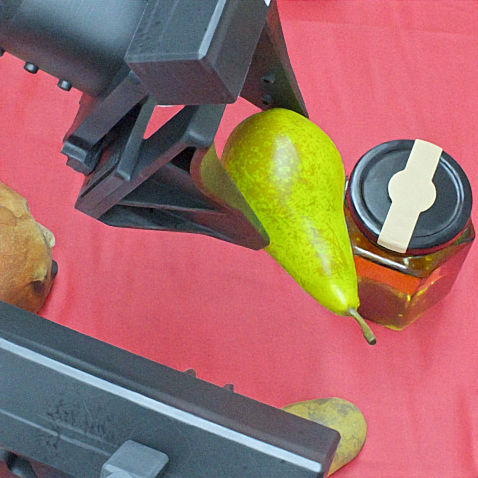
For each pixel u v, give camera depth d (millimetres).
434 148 609
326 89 736
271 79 513
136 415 287
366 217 588
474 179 709
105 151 489
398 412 637
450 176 603
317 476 279
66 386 291
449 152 718
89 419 291
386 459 624
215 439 283
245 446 282
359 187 596
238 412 294
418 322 663
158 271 672
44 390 293
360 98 733
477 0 776
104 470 273
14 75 732
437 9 771
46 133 712
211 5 355
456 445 629
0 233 617
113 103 436
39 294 638
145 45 358
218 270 674
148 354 648
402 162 606
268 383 643
